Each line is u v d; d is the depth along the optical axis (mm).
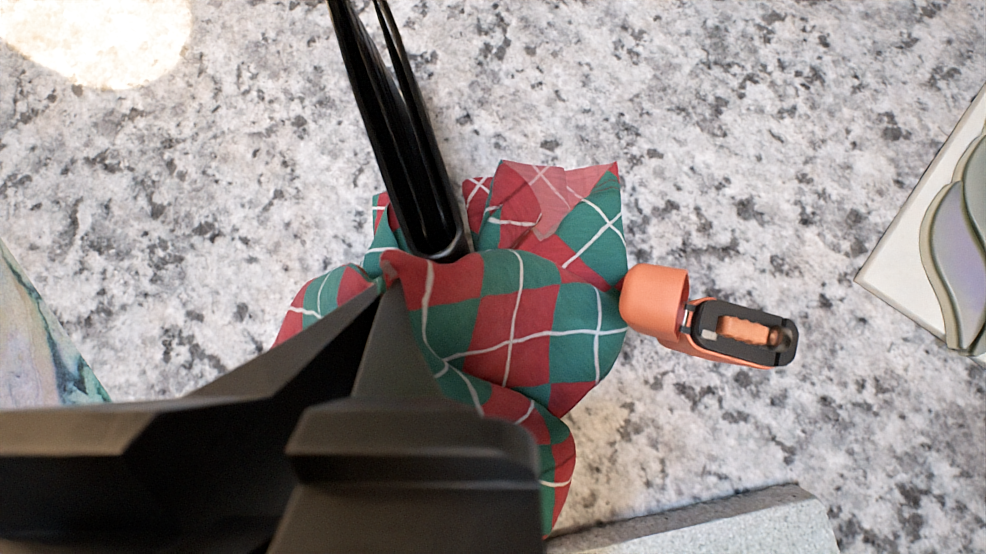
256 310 231
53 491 51
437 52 254
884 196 232
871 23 249
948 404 213
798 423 213
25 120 254
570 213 224
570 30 254
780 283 225
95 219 242
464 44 254
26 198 246
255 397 72
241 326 230
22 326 234
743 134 240
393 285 118
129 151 249
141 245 239
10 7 267
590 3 257
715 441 213
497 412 162
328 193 241
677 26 252
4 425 50
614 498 210
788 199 233
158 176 246
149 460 50
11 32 264
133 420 50
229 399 67
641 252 230
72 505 53
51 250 240
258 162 245
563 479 195
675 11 254
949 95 240
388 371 79
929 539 203
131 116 252
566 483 196
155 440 51
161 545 55
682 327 175
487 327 166
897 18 249
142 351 229
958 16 248
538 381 195
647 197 235
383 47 256
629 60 250
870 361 217
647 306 144
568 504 210
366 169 243
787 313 223
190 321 231
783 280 226
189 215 241
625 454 213
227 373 79
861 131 238
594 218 221
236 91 253
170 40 260
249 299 232
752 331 162
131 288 235
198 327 230
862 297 223
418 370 79
